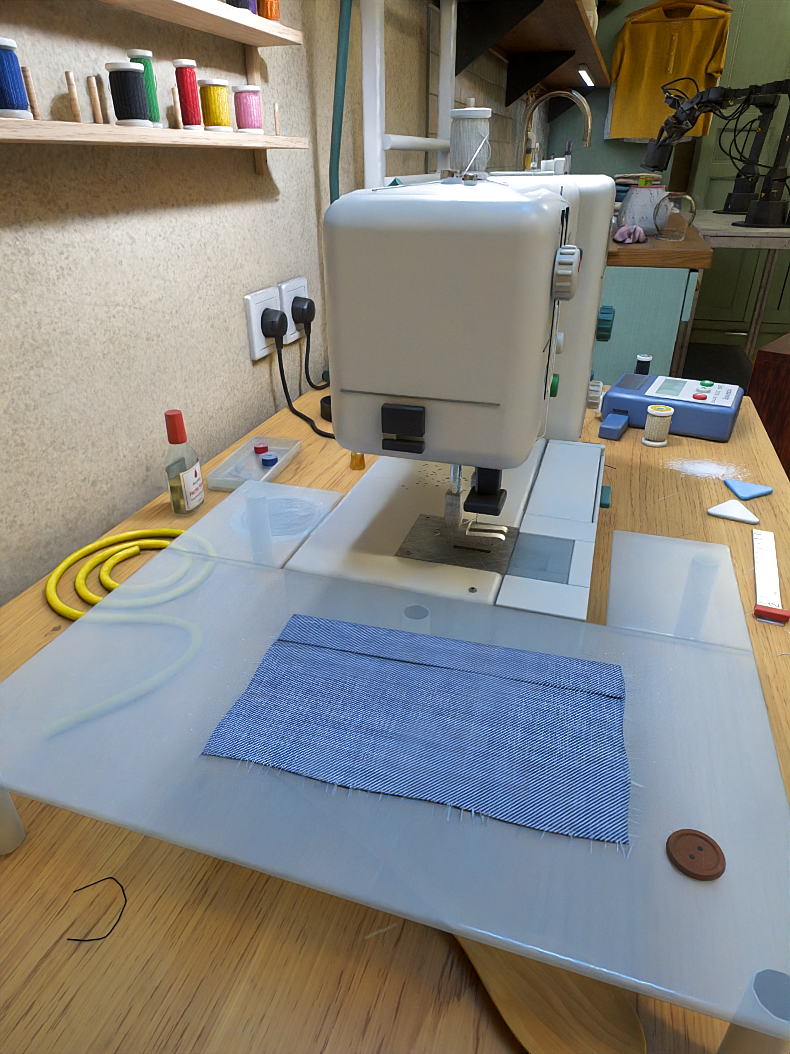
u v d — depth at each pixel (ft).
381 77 3.287
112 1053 0.877
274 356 3.163
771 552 1.957
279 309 3.082
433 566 1.461
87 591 1.784
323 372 3.582
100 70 1.919
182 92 2.072
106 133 1.674
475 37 4.839
